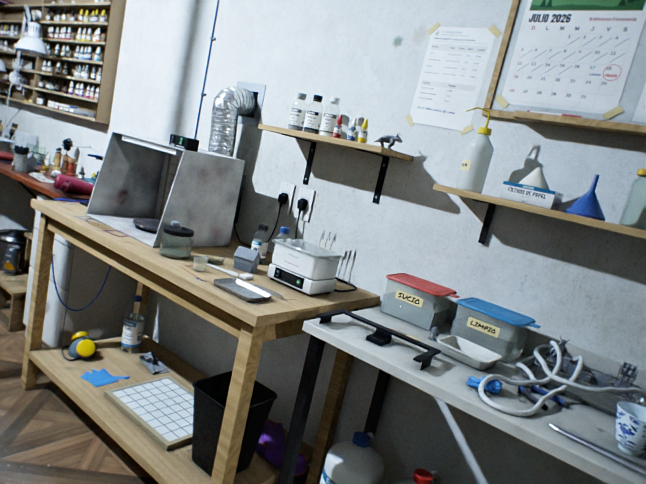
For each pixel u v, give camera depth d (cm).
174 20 235.3
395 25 163.6
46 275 201.3
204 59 222.4
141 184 203.6
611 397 118.1
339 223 178.3
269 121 198.6
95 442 185.7
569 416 102.1
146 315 252.1
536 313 137.8
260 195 202.1
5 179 357.3
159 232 163.2
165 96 240.3
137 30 254.1
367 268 171.3
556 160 134.2
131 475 172.8
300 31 188.3
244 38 206.7
